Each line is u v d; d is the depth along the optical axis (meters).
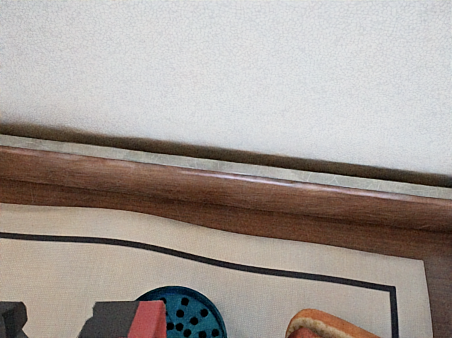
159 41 0.282
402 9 0.247
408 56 0.271
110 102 0.333
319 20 0.258
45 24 0.281
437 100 0.297
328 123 0.326
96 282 0.355
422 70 0.279
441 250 0.379
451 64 0.273
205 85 0.309
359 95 0.301
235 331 0.342
